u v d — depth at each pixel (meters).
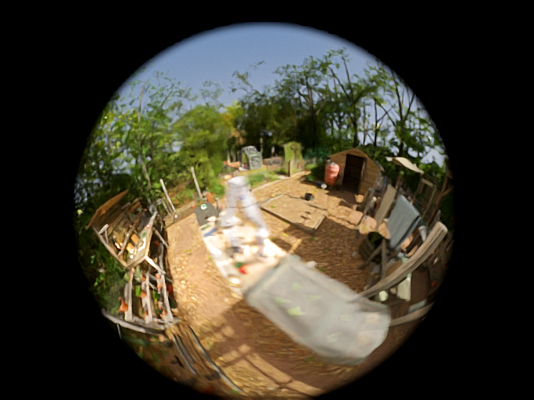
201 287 1.213
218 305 1.006
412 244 0.683
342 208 2.737
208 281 1.326
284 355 0.408
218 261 0.902
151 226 1.374
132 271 0.538
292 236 2.069
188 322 0.671
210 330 0.661
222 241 1.128
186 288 1.153
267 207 2.954
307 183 4.763
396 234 0.389
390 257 0.554
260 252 0.873
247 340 0.609
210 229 1.318
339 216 2.441
